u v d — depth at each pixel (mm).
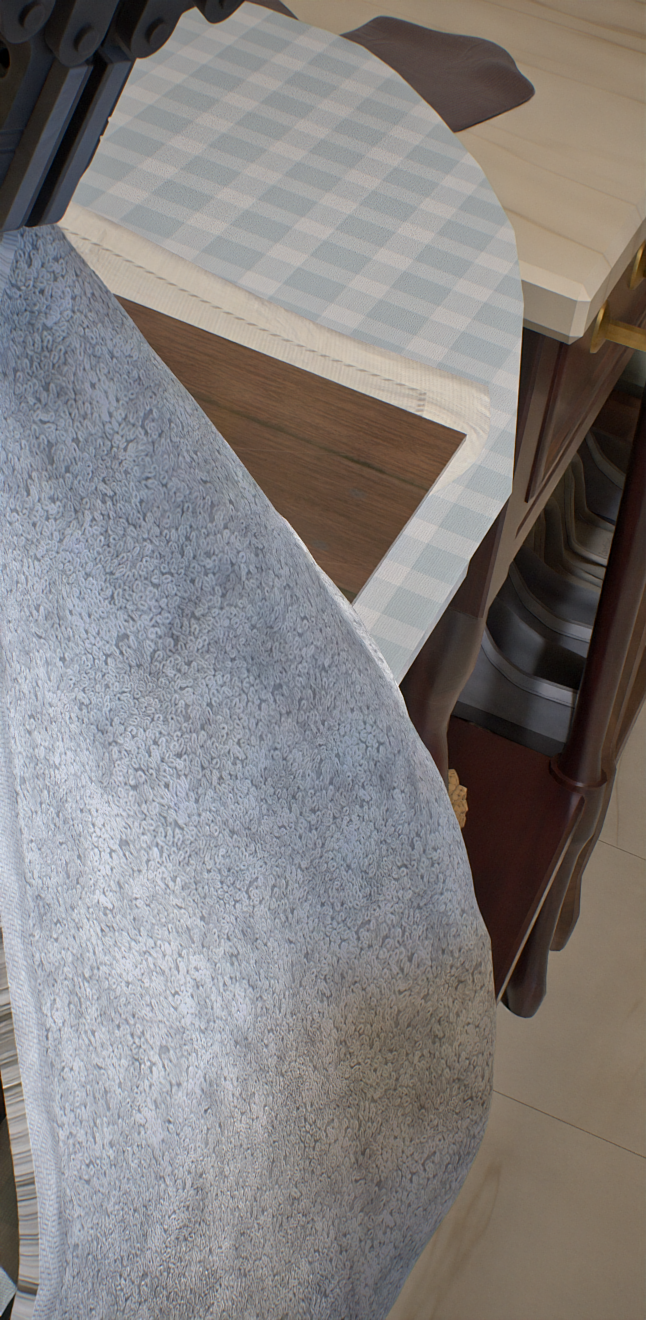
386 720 649
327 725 631
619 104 1490
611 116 1470
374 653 719
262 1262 632
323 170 1056
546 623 2514
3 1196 548
